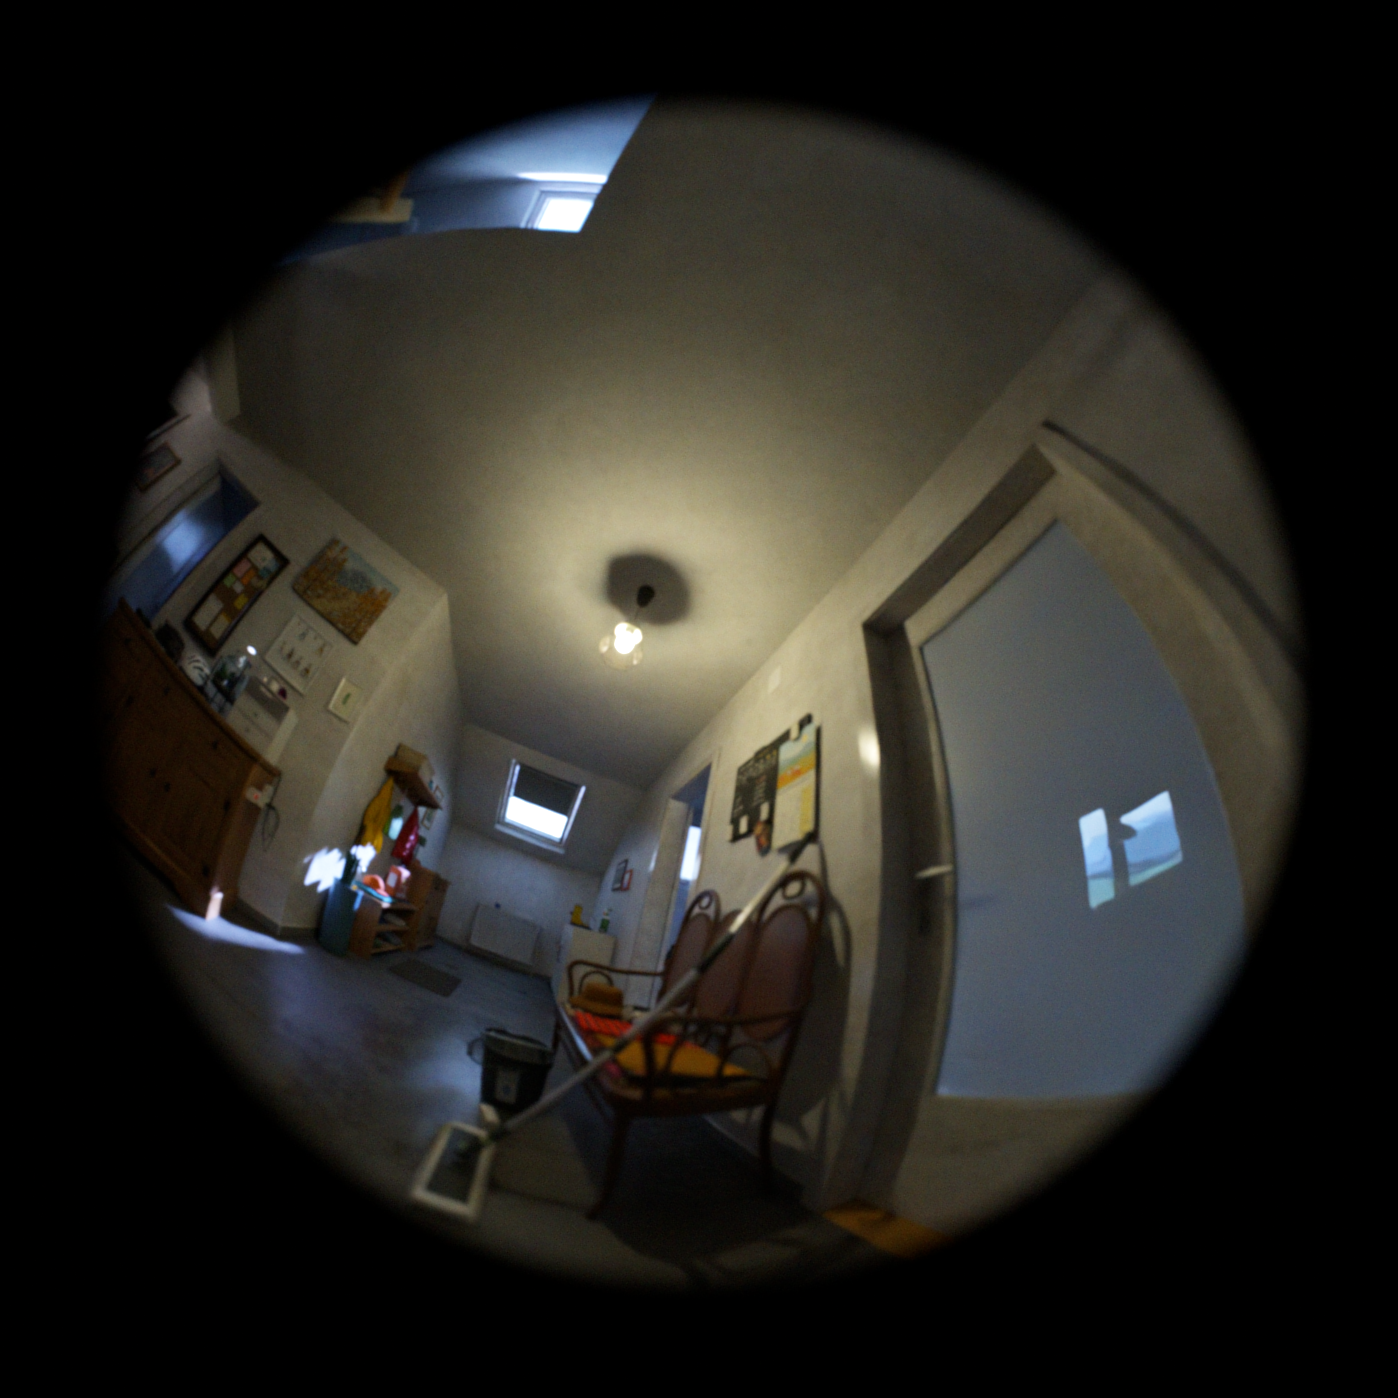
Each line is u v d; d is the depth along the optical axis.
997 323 0.612
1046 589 0.775
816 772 1.405
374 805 1.902
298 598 1.373
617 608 2.184
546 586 2.118
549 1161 0.393
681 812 3.072
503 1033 0.957
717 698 2.693
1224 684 0.212
